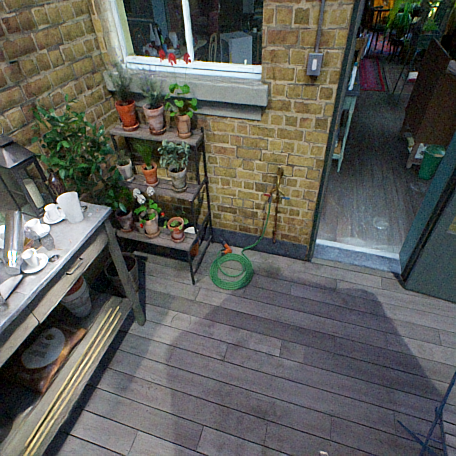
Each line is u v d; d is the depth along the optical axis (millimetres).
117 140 2323
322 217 3084
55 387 1630
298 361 2011
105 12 1960
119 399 1854
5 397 1603
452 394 1850
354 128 4581
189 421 1763
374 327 2182
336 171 3715
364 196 3334
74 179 1694
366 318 2236
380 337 2125
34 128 1596
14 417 1529
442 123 3344
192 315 2277
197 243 2626
